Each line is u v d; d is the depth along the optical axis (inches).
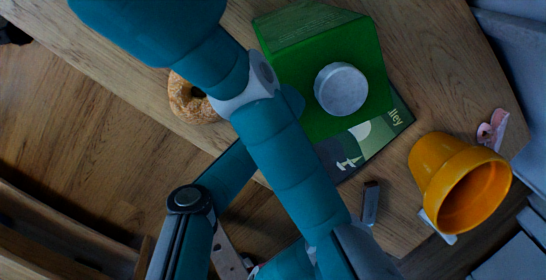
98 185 43.44
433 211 14.28
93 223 47.11
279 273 3.56
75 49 11.96
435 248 68.89
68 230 40.77
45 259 32.49
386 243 22.86
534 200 64.40
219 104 2.50
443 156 15.05
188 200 3.29
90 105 36.99
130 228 48.90
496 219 69.12
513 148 20.38
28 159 38.86
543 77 14.05
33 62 32.35
